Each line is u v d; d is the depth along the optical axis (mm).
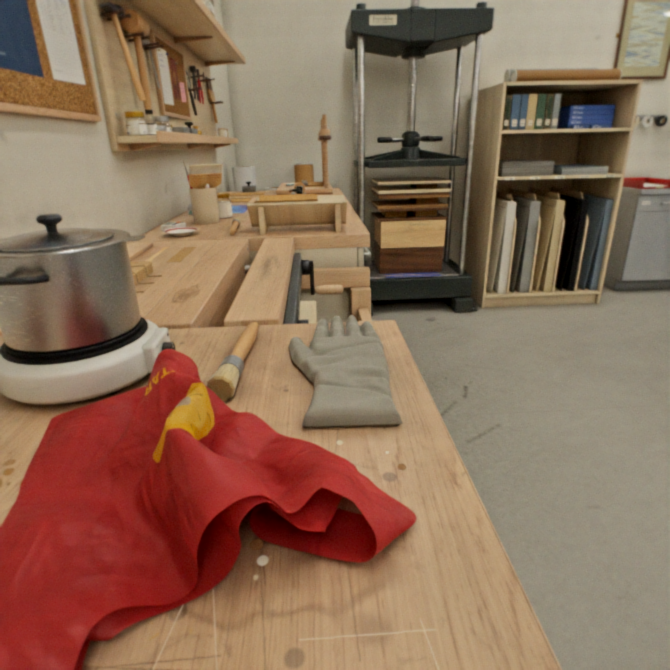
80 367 497
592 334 2959
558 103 2995
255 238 1434
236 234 1500
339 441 440
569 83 2917
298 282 1091
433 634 265
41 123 995
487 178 3242
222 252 1248
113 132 1322
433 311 3435
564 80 2986
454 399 2258
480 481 1710
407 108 3162
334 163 3628
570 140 3620
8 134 884
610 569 1344
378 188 3364
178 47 2020
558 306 3469
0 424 483
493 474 1744
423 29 2770
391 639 263
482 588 292
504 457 1835
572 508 1571
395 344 650
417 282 3343
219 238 1442
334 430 459
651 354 2666
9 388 498
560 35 3367
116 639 267
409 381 549
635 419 2056
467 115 3542
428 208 3243
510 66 3429
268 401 514
